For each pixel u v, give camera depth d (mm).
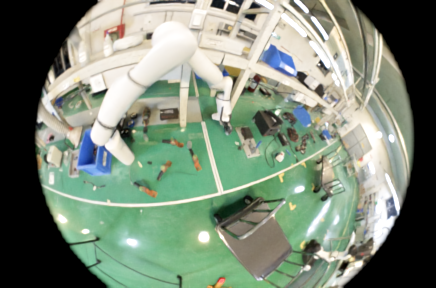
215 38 330
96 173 307
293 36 2170
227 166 653
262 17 1623
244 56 465
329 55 341
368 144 3008
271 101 1379
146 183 443
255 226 568
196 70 283
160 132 630
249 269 542
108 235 388
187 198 481
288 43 2480
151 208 897
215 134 759
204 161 625
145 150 534
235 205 1237
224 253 816
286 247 751
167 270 460
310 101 847
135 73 139
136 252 461
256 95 1318
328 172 1837
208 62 270
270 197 1427
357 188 2999
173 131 666
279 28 1800
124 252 366
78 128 245
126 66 244
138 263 358
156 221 832
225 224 838
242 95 1192
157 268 428
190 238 846
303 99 776
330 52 323
